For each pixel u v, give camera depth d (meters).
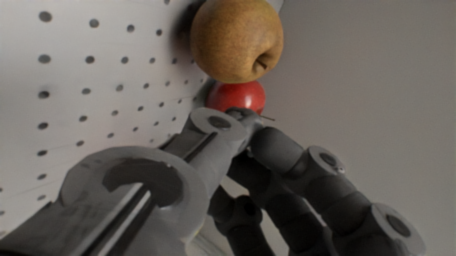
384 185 0.314
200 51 0.189
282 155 0.082
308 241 0.085
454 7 0.241
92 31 0.149
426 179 0.289
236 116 0.089
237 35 0.175
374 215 0.068
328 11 0.296
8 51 0.123
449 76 0.256
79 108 0.173
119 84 0.188
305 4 0.306
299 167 0.082
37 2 0.121
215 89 0.273
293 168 0.082
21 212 0.186
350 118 0.314
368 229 0.067
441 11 0.247
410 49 0.266
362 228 0.069
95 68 0.165
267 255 0.092
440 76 0.260
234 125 0.076
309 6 0.305
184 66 0.237
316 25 0.306
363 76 0.295
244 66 0.192
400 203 0.310
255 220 0.101
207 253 0.492
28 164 0.167
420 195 0.297
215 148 0.061
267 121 0.373
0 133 0.142
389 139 0.298
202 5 0.193
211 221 0.490
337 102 0.317
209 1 0.185
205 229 0.504
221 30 0.174
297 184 0.085
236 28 0.174
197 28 0.184
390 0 0.264
